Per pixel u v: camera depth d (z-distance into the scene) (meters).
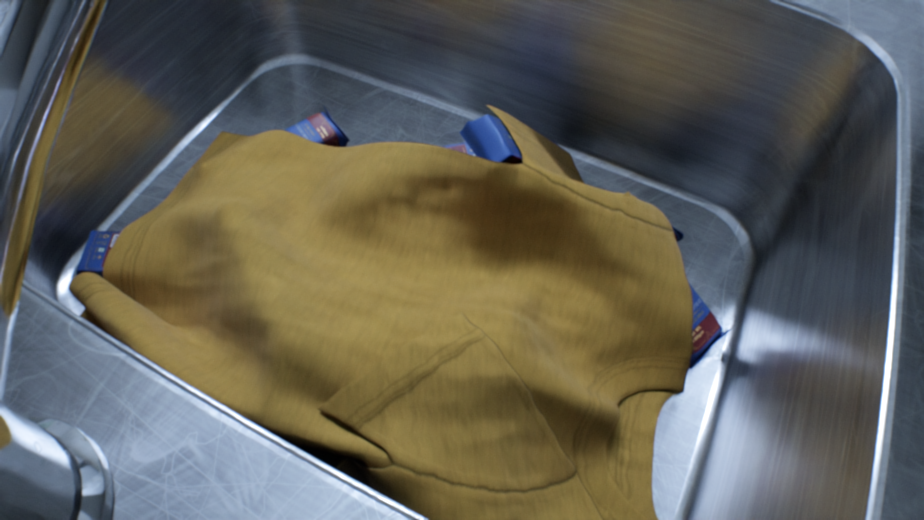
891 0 0.336
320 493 0.176
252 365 0.336
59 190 0.394
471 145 0.383
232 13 0.486
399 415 0.316
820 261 0.309
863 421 0.203
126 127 0.430
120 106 0.418
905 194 0.247
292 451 0.184
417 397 0.320
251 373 0.334
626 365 0.375
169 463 0.179
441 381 0.323
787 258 0.363
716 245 0.440
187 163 0.475
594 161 0.481
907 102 0.281
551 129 0.483
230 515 0.171
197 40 0.463
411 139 0.492
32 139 0.115
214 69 0.492
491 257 0.396
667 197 0.464
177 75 0.457
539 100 0.467
